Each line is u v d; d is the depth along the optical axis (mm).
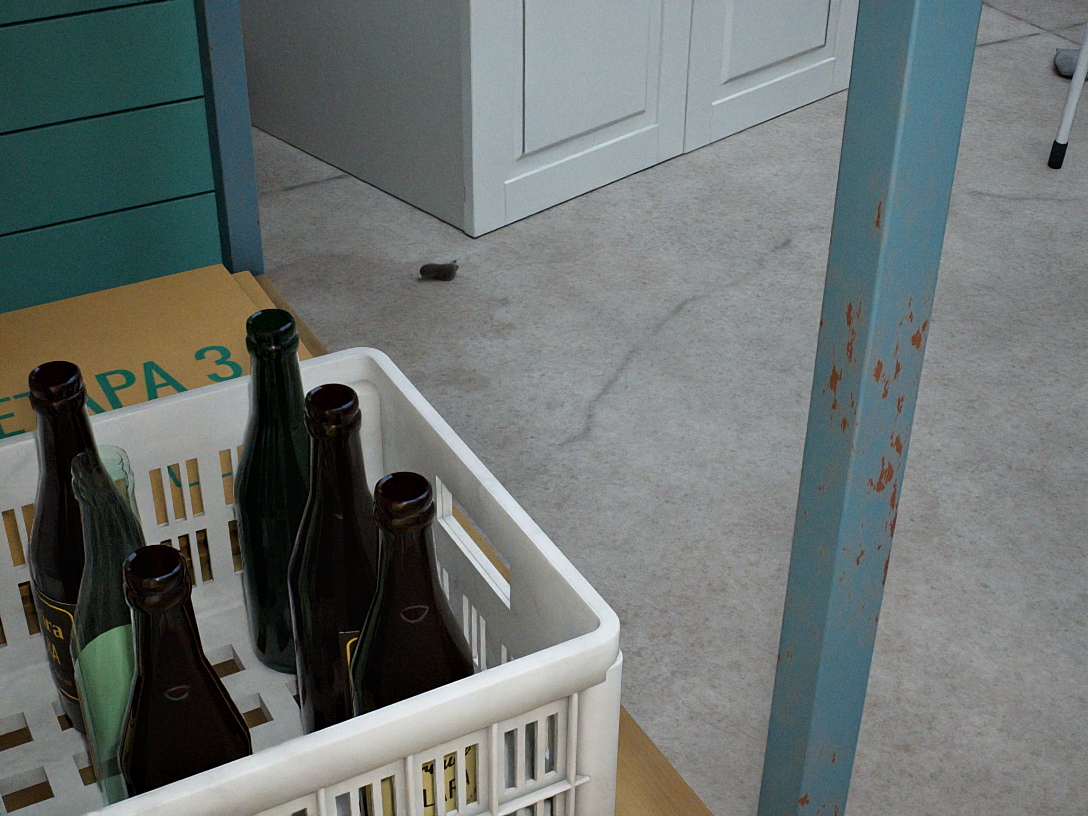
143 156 1382
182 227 1436
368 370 928
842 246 566
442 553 897
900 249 551
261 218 1942
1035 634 1295
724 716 1212
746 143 2154
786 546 1393
